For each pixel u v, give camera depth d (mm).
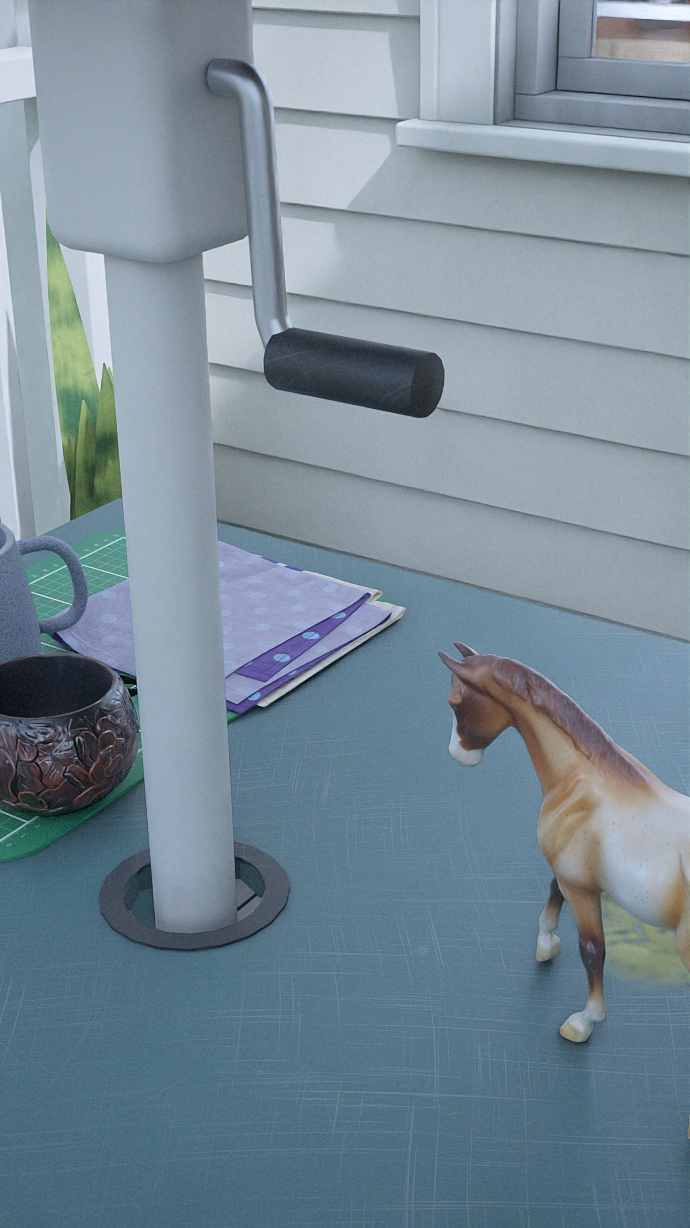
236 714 926
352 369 602
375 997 707
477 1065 668
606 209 1860
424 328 2059
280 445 2250
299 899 771
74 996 710
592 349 1940
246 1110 646
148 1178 615
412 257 2029
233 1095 654
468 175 1944
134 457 669
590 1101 648
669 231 1827
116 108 593
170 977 721
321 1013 698
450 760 882
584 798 628
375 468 2173
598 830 624
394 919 756
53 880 788
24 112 2149
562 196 1886
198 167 608
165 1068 669
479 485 2091
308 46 2004
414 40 1923
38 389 2452
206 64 599
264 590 1052
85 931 752
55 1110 648
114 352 657
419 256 2023
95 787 818
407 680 964
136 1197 607
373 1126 638
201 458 674
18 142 2297
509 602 1057
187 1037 685
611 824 620
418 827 824
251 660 966
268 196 605
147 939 743
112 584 1085
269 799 850
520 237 1940
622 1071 663
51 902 772
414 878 785
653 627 2021
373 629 1015
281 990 712
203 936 744
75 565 953
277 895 772
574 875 640
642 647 998
